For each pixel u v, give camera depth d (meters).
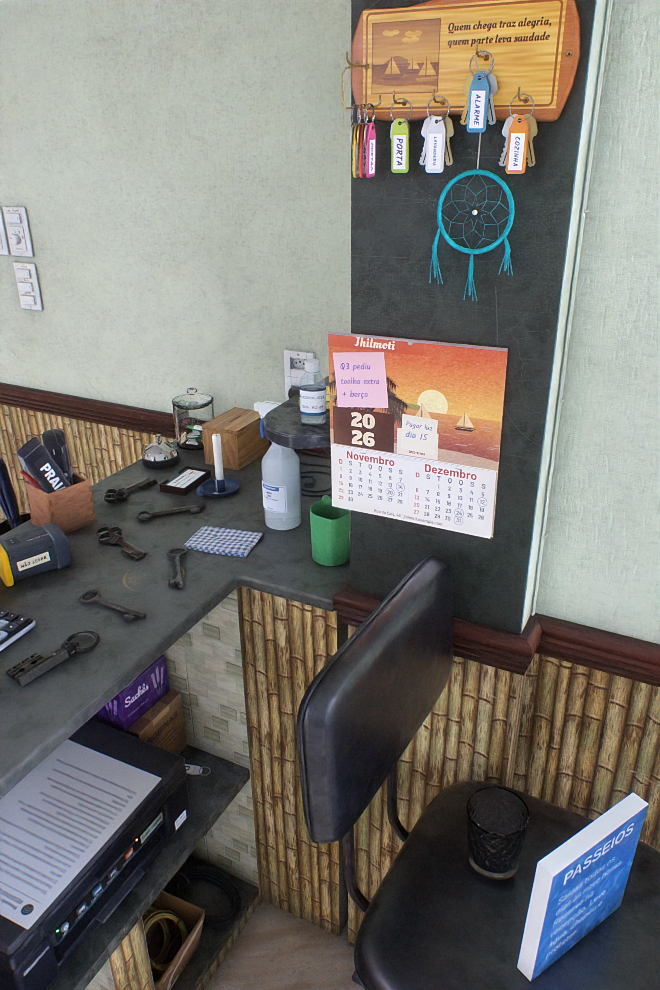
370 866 1.462
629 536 1.035
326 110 1.469
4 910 1.075
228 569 1.320
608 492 1.024
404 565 1.148
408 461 1.064
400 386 1.027
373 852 1.442
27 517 2.317
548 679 1.181
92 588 1.272
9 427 2.265
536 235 0.879
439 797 1.170
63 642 1.140
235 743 1.486
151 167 1.697
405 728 0.983
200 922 1.483
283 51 1.462
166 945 1.485
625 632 1.094
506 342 0.944
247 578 1.300
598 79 0.833
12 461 2.321
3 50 1.754
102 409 2.033
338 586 1.267
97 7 1.604
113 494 1.559
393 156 0.892
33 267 1.965
